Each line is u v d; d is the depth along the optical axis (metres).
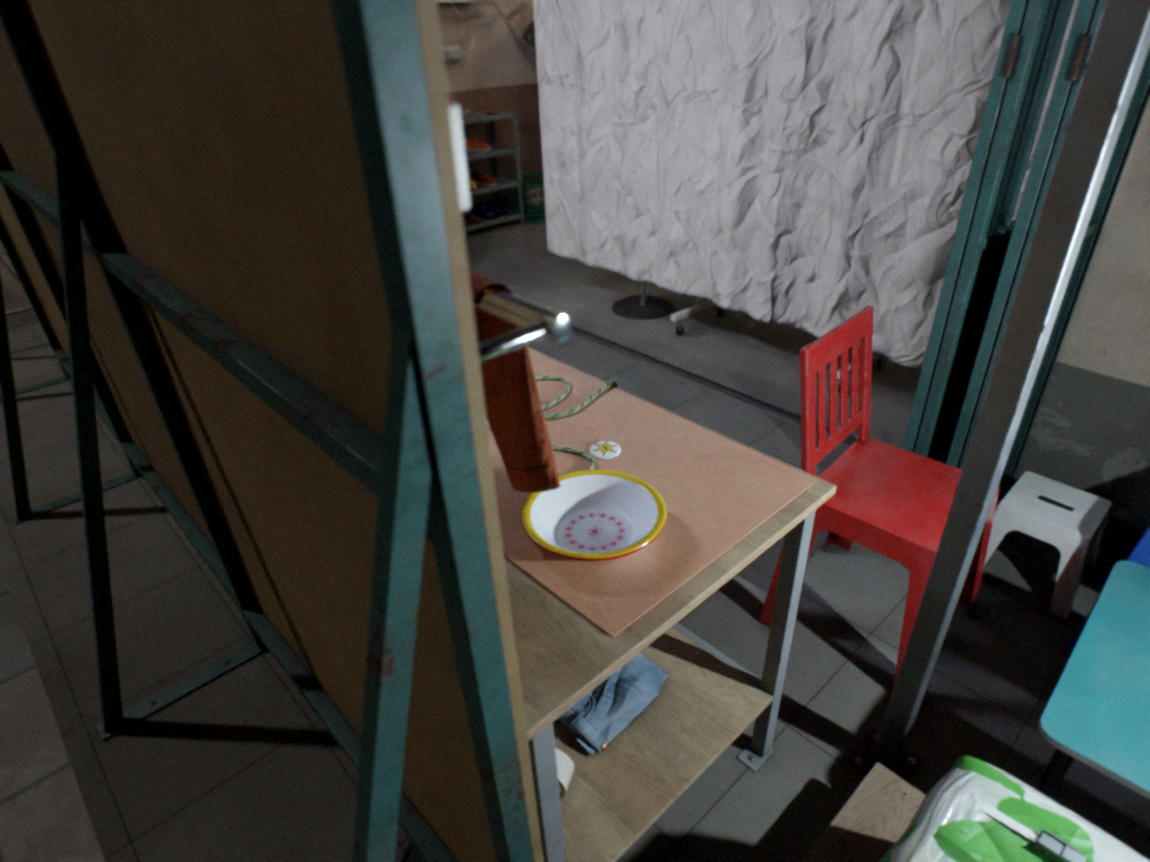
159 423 1.801
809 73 2.409
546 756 0.885
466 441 0.539
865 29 2.212
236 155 0.675
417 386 0.494
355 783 1.534
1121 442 1.975
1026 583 2.025
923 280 2.396
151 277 1.118
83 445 1.384
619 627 0.926
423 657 0.880
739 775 1.537
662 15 2.746
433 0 0.396
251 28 0.547
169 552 2.205
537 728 0.807
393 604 0.555
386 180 0.419
